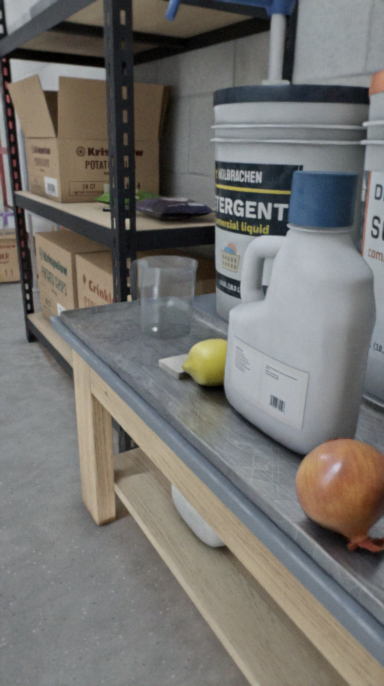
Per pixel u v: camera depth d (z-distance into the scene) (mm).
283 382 486
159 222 1093
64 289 1516
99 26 1234
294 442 495
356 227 794
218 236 871
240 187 782
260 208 771
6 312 2170
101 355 714
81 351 766
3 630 764
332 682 611
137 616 792
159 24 1203
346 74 941
